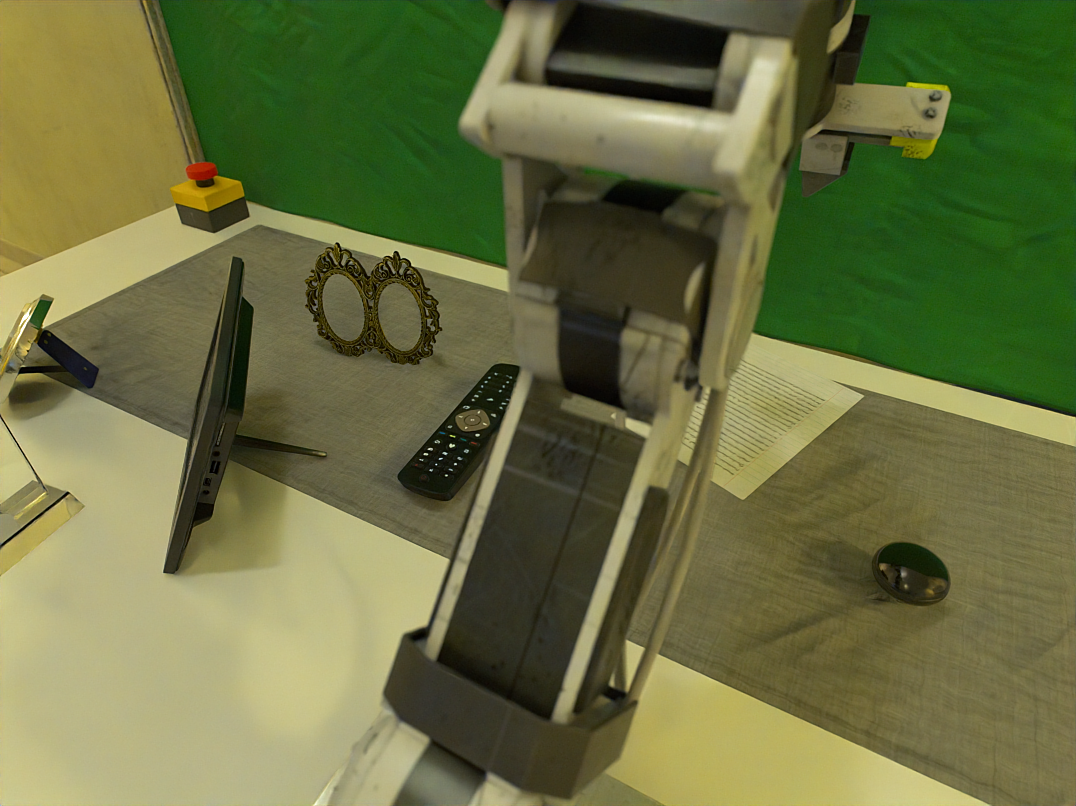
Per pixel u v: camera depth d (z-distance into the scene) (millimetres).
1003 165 577
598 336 214
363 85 840
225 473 591
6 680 441
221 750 407
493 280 867
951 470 597
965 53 552
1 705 428
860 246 672
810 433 634
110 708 427
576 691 224
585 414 655
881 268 675
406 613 482
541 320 219
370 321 699
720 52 175
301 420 646
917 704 430
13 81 1947
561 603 229
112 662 451
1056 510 560
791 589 498
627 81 181
